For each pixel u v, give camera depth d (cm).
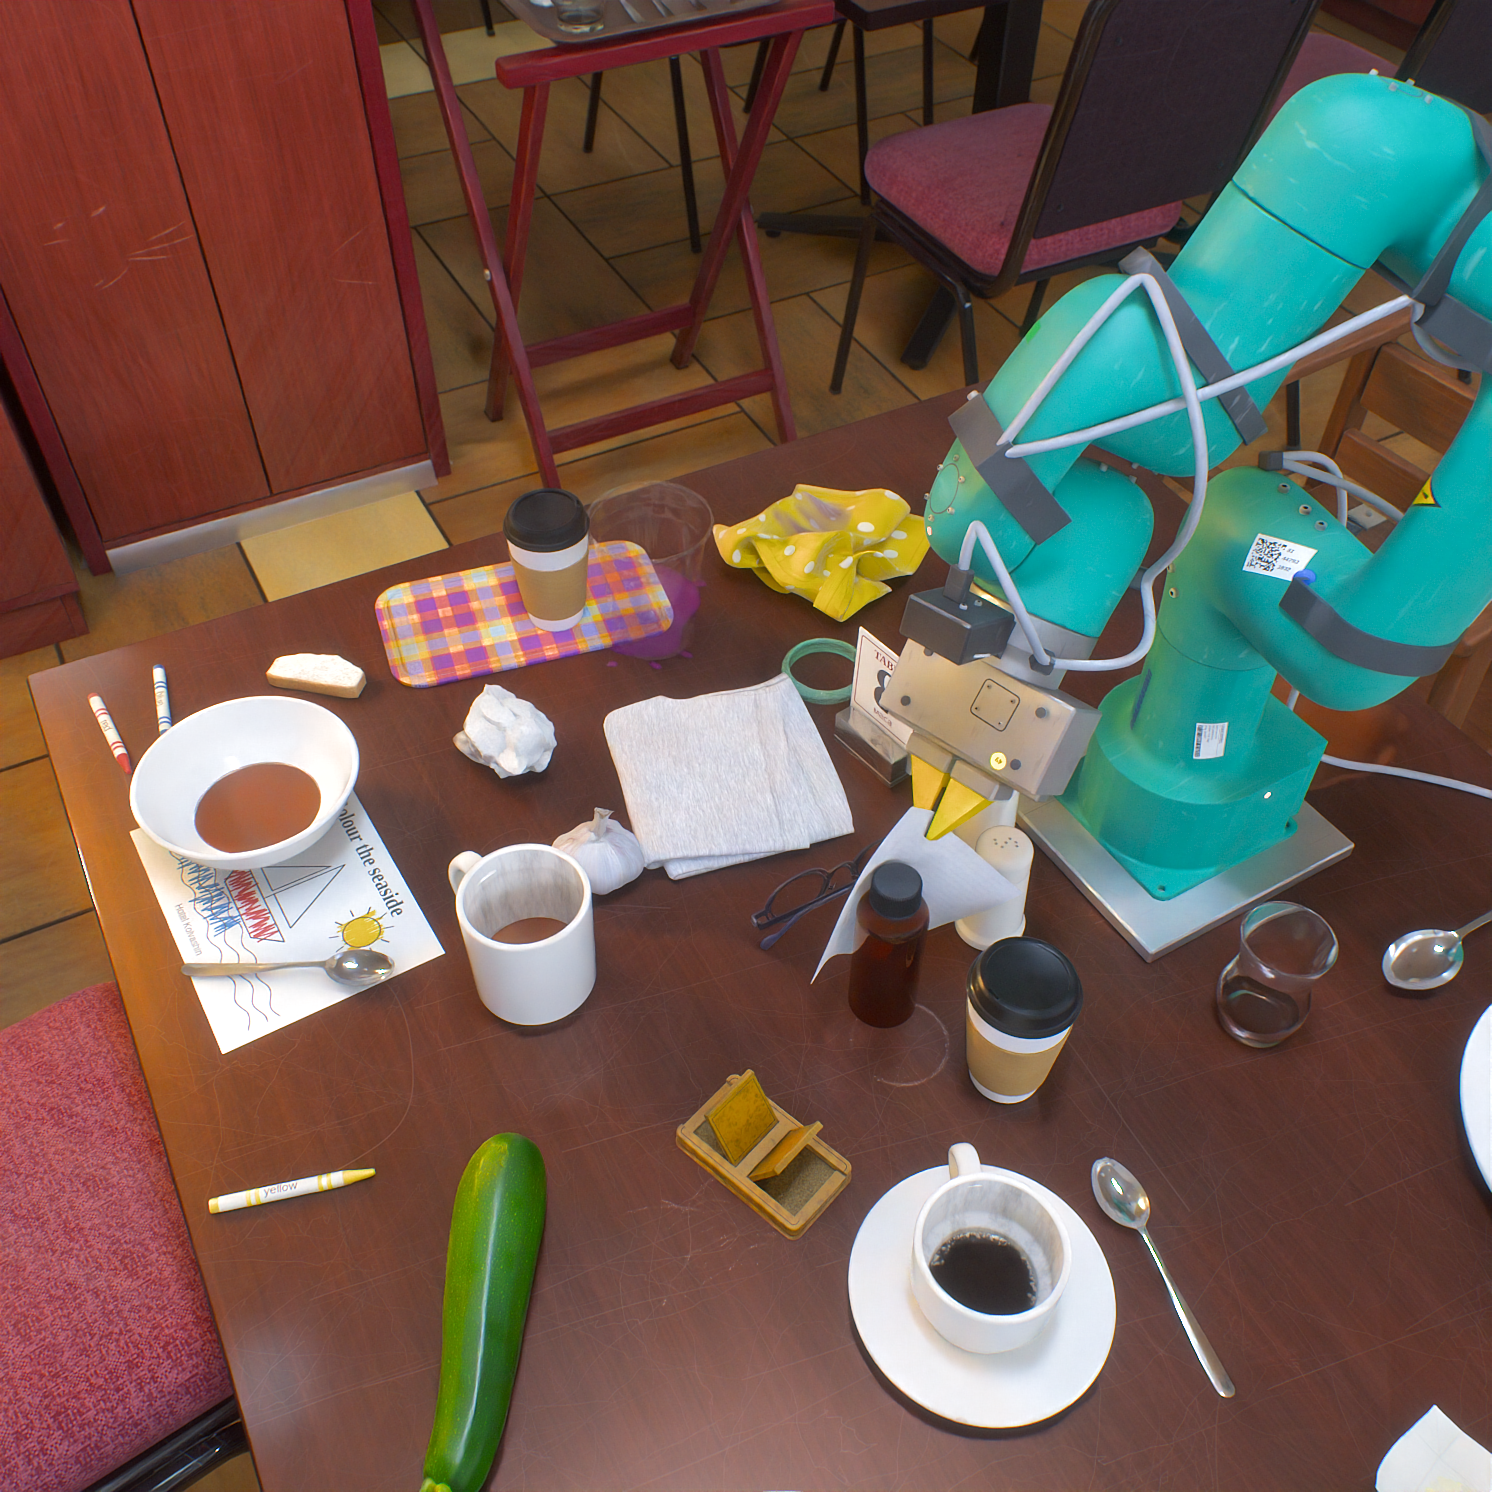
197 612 233.7
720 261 251.6
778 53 209.0
